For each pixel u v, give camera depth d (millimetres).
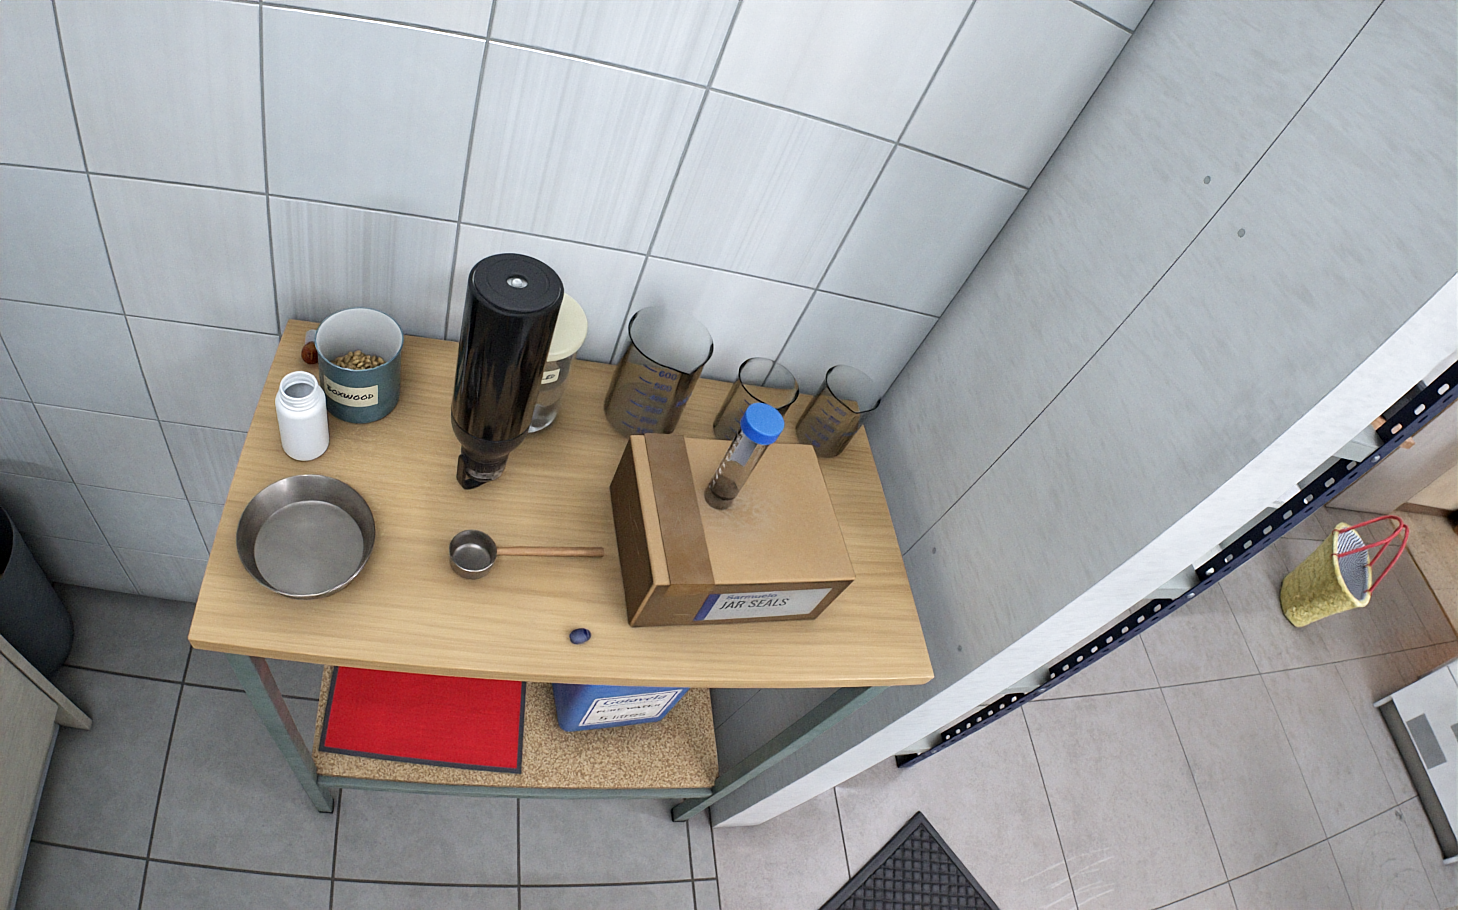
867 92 654
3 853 760
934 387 893
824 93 652
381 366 673
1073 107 674
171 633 1238
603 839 1284
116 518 1051
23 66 505
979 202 762
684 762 1183
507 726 1126
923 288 855
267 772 1154
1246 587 2418
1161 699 1931
